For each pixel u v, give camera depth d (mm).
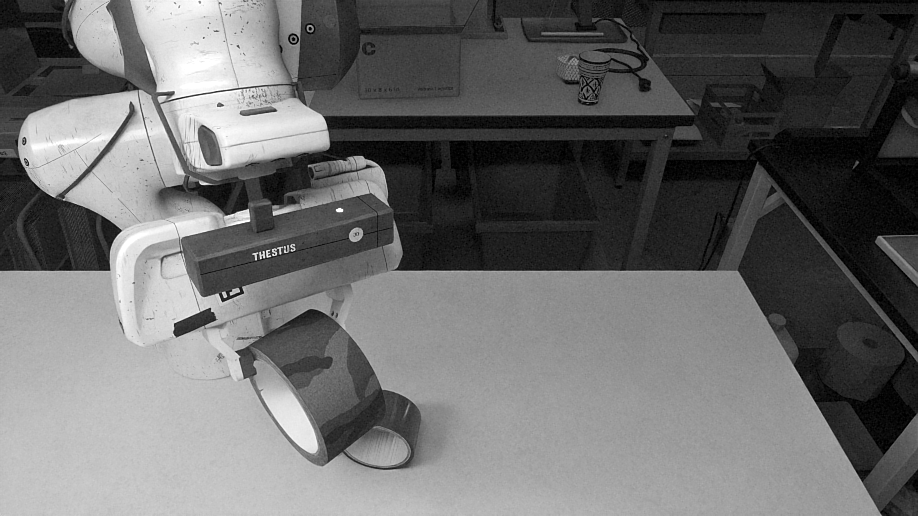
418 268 1984
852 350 1808
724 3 2428
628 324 955
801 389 863
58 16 1916
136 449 766
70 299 973
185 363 845
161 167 665
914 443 1066
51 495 717
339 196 449
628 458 771
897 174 1426
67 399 823
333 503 717
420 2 1651
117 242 388
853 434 1714
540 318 962
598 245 2298
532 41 1930
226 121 354
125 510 705
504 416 817
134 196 675
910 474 1115
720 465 766
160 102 389
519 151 2283
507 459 766
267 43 395
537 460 766
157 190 698
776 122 2805
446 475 748
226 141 338
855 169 1427
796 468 765
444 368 879
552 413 822
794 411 833
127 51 416
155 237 377
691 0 2385
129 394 832
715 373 882
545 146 2277
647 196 1741
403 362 886
